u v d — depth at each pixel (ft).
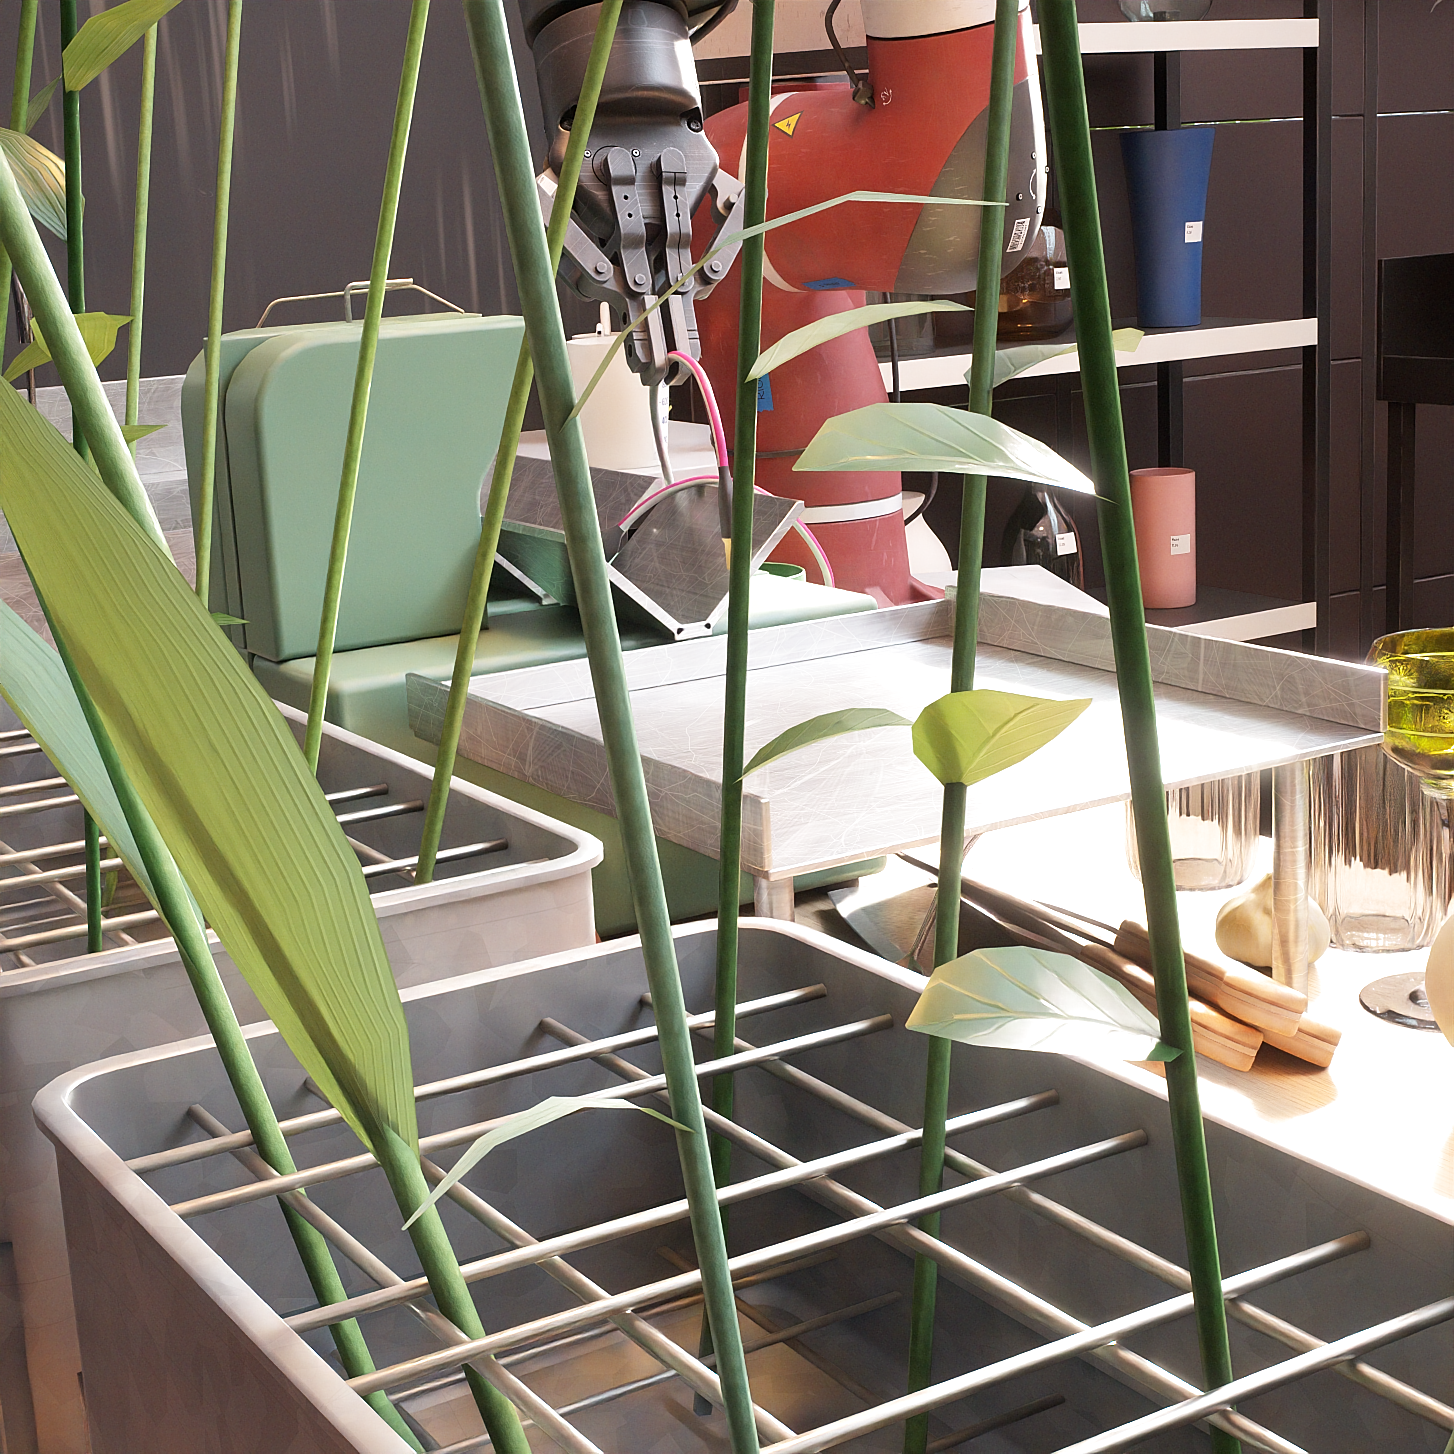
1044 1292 1.881
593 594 0.955
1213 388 13.089
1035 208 5.256
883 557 5.931
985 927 3.597
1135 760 1.223
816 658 3.704
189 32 10.026
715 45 5.834
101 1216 1.736
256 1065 1.946
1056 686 3.427
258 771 1.449
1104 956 3.231
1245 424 13.252
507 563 3.888
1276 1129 1.649
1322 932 3.408
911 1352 1.744
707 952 2.154
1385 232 13.557
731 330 5.749
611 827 3.614
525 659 3.495
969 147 5.113
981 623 3.746
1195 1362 1.736
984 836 4.184
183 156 10.099
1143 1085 1.740
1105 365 1.130
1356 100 13.280
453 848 2.717
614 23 2.297
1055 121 1.084
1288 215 13.162
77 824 3.429
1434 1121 2.889
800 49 5.700
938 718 1.684
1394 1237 1.543
